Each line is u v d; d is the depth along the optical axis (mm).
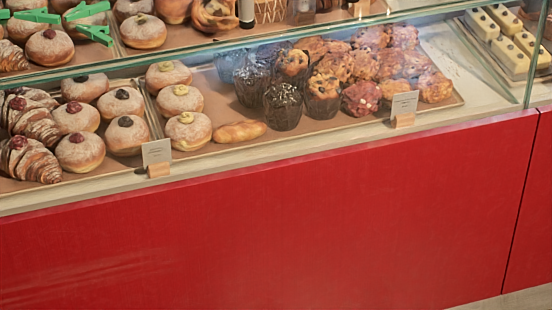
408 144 1741
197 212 1685
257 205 1720
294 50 1841
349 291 1951
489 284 2083
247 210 1720
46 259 1645
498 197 1911
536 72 1897
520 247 2035
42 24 1932
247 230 1751
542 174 1909
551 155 1881
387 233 1876
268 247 1796
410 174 1792
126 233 1664
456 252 1979
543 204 1969
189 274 1776
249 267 1815
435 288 2033
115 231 1654
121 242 1674
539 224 2006
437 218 1894
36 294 1689
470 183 1859
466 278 2044
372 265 1922
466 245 1975
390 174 1775
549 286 2165
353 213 1810
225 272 1803
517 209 1953
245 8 1491
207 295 1827
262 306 1896
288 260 1836
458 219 1915
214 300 1842
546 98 1829
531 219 1987
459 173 1832
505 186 1897
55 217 1593
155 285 1767
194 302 1828
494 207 1927
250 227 1749
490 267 2046
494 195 1903
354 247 1871
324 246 1843
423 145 1754
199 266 1771
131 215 1642
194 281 1792
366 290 1966
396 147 1736
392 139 1737
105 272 1707
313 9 1995
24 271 1647
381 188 1791
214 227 1721
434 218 1891
